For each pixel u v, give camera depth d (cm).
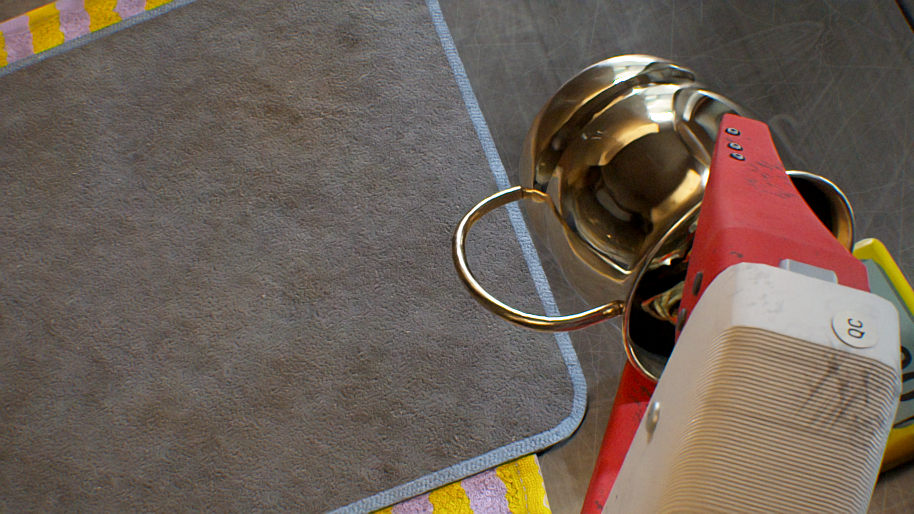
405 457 45.7
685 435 22.1
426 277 48.5
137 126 54.0
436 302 48.0
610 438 33.8
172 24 55.9
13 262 52.2
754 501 22.0
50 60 56.3
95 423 48.6
